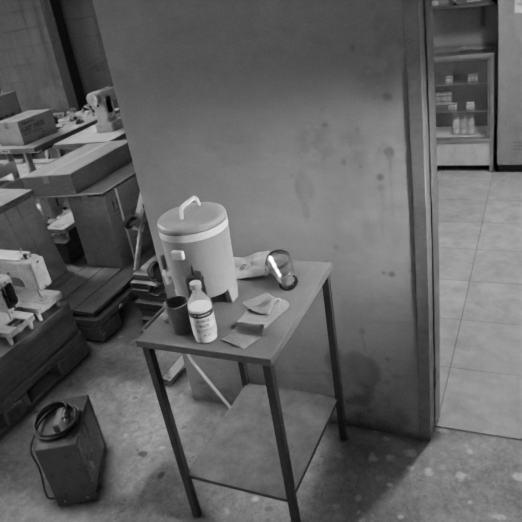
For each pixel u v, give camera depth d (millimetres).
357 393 2318
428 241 1912
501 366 2586
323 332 2242
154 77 2014
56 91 6942
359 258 2023
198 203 1833
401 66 1663
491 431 2256
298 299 1833
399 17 1601
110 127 4579
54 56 6710
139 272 3309
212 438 2178
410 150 1769
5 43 6912
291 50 1773
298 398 2302
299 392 2334
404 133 1752
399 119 1738
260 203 2082
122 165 3930
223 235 1780
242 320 1765
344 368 2284
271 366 1612
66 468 2180
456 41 4709
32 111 4942
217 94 1947
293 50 1770
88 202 3547
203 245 1741
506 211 3990
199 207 1822
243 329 1723
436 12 4666
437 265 2039
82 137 4599
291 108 1863
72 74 6595
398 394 2235
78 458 2165
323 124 1845
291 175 1978
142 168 2224
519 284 3153
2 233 3390
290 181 1991
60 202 3821
